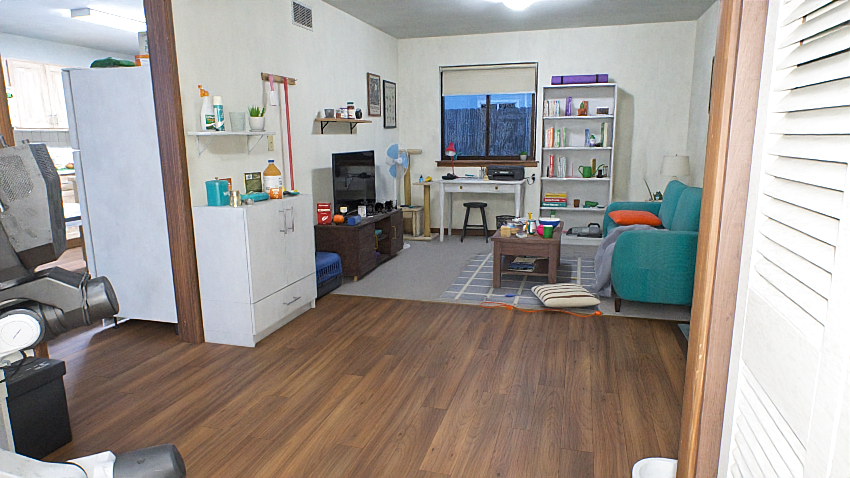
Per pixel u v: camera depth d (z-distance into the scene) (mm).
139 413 2490
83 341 3384
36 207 1272
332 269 4713
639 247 3660
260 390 2703
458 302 4092
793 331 601
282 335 3450
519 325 3585
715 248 833
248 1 3673
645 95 5943
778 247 692
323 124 4816
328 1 4715
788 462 606
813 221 585
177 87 3047
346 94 5253
